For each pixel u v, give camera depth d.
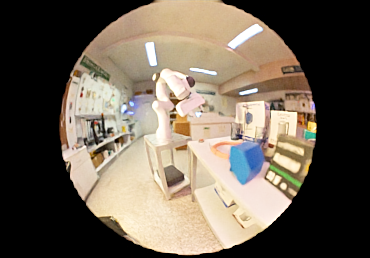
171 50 1.608
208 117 2.288
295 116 0.129
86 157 0.399
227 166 0.269
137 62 1.808
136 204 0.493
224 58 1.867
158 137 0.815
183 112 0.435
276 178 0.088
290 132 0.170
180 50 1.645
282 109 1.659
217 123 2.365
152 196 0.699
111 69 1.283
